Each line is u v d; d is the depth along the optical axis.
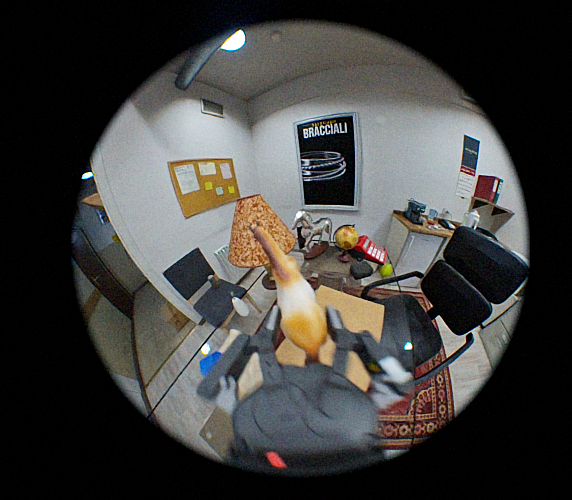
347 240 0.636
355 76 0.453
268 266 0.584
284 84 0.712
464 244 0.290
